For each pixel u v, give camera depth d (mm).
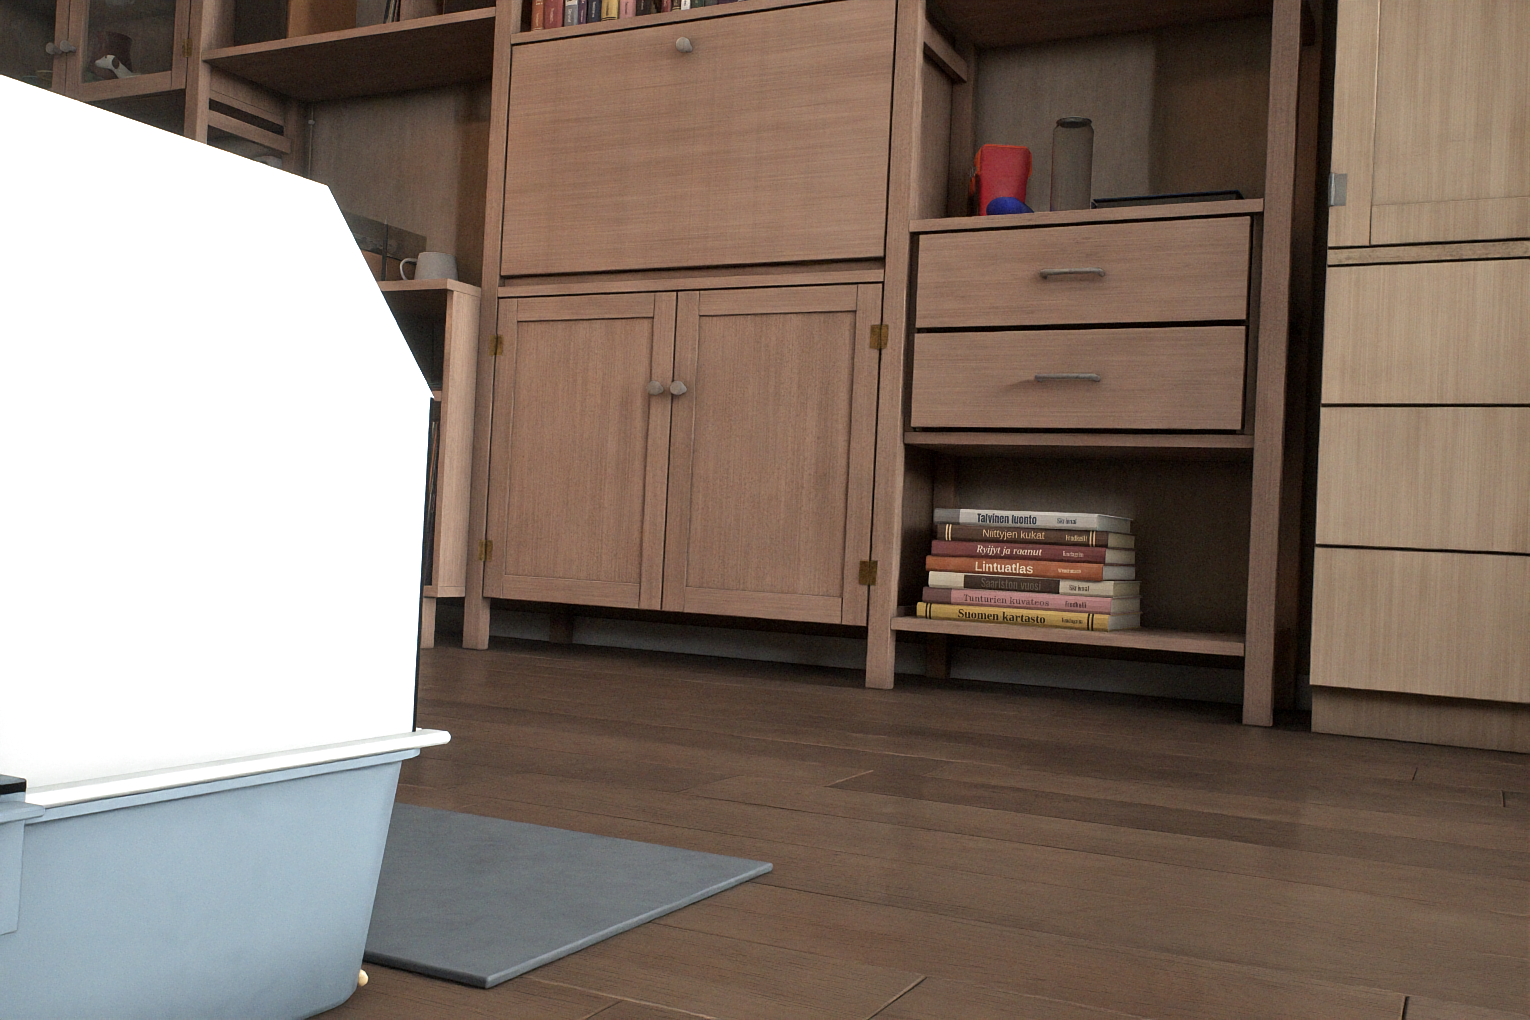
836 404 2433
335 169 3400
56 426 532
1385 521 1970
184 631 588
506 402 2740
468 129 3225
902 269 2382
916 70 2387
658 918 881
